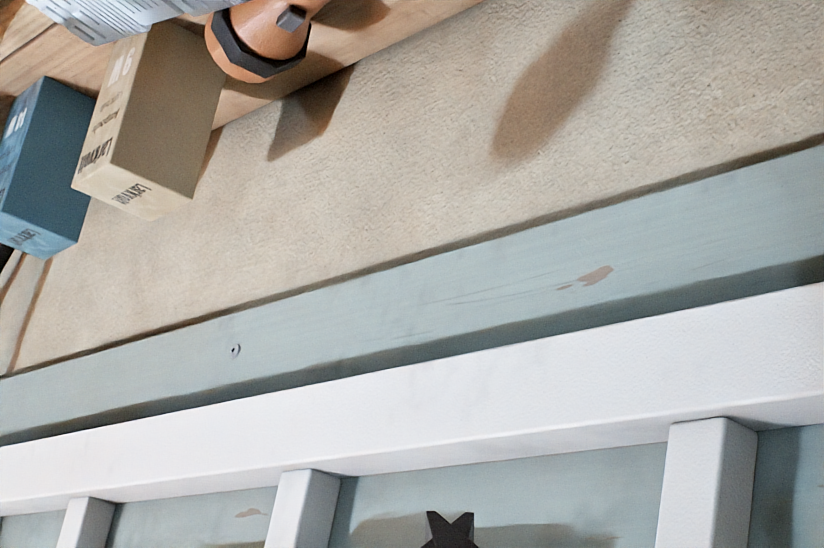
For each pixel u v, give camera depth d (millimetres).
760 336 528
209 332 933
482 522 654
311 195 940
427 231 817
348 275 866
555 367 610
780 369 515
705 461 536
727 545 525
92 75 1037
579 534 604
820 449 525
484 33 850
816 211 570
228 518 827
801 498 523
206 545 834
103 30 654
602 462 609
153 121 920
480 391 643
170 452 848
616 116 723
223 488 832
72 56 1016
